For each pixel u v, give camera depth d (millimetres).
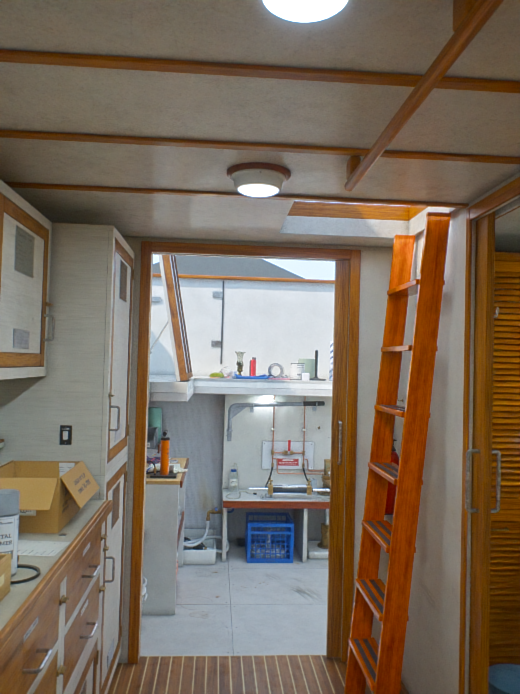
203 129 1555
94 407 2311
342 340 3022
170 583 3441
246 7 1014
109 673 2545
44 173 1965
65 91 1354
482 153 1675
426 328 2291
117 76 1275
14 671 1292
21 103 1425
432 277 2299
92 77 1283
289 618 3434
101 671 2352
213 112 1447
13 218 1896
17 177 2017
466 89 1270
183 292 4968
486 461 2043
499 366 2599
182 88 1324
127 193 2176
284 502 4347
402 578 2257
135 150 1725
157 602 3432
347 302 3030
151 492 3448
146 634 3187
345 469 2990
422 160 1744
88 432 2306
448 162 1755
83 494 1951
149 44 1142
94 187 2089
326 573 4189
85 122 1530
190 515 4861
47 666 1557
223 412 4904
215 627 3293
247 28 1078
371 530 2507
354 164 1716
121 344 2636
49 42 1145
